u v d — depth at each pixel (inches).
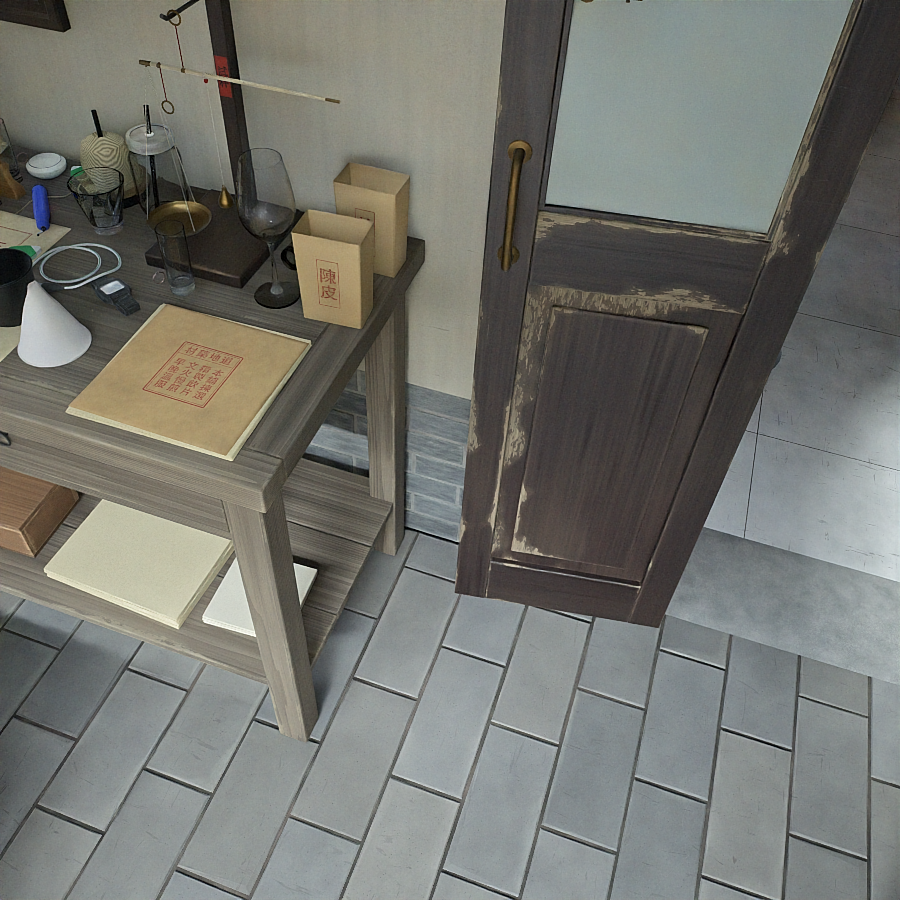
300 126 53.05
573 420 57.27
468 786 63.92
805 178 41.91
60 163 58.59
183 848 60.01
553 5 38.09
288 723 63.59
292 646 55.20
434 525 78.28
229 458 41.88
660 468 59.23
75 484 48.69
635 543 66.13
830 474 86.98
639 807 63.25
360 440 73.09
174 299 50.36
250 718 66.65
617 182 44.35
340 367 46.94
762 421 91.82
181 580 64.33
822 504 84.19
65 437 43.15
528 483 62.77
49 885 57.82
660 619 72.16
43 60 55.90
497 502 64.53
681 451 57.97
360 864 59.68
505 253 45.90
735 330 49.94
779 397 94.54
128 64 53.96
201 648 61.83
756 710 68.95
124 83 55.09
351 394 69.28
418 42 46.79
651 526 64.30
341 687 68.76
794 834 62.52
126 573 64.52
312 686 62.47
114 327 48.41
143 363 45.93
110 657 69.59
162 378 45.20
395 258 51.70
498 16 44.40
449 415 67.22
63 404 44.07
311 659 61.64
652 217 45.47
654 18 38.22
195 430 42.75
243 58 51.00
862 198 124.77
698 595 76.02
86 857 59.18
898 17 36.01
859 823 63.11
